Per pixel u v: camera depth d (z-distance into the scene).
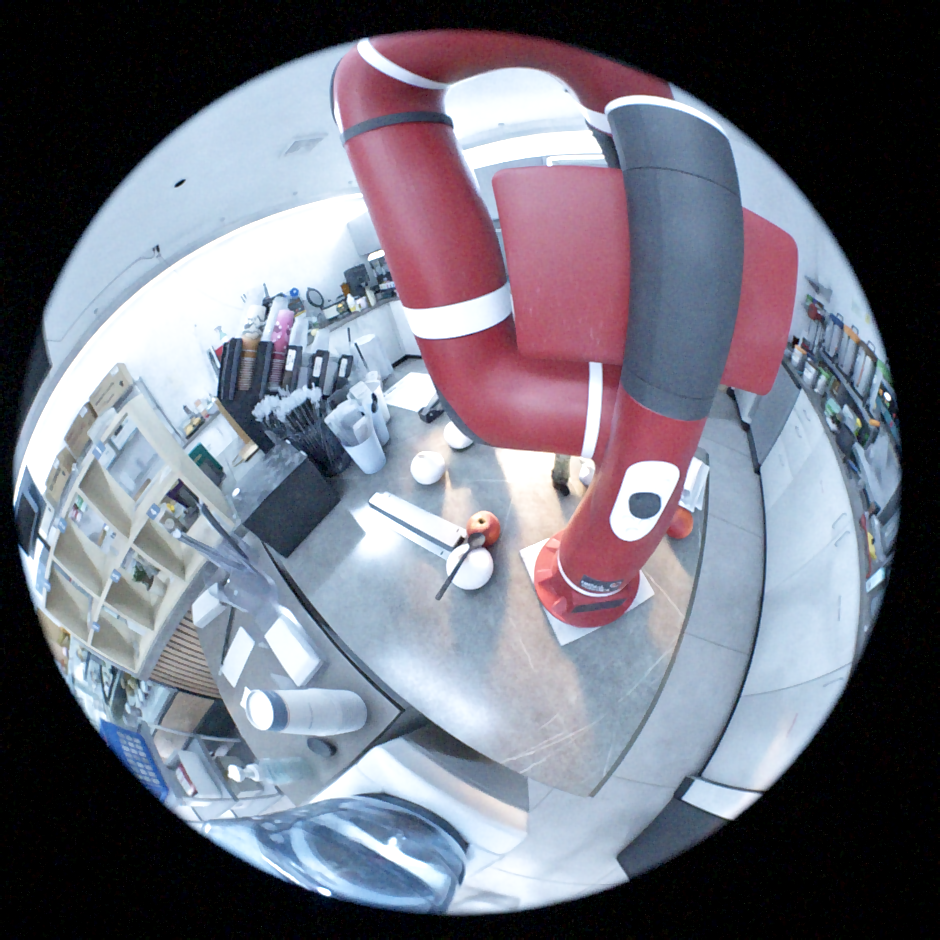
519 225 0.132
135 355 1.238
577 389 0.235
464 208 0.139
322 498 0.668
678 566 0.411
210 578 0.674
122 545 0.382
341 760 0.282
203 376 2.105
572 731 0.276
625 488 0.213
